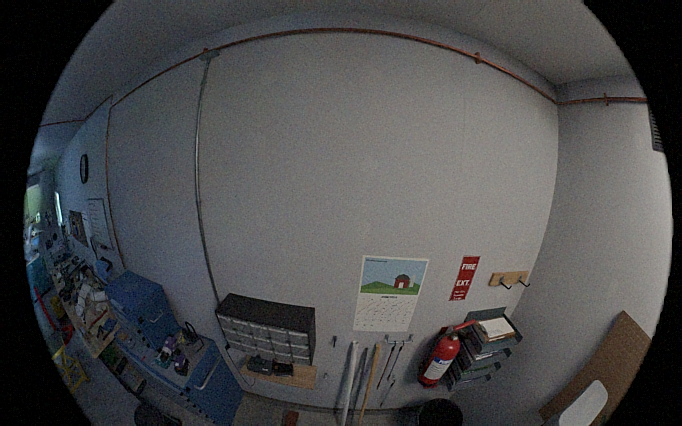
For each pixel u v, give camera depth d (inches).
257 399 51.32
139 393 25.36
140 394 27.71
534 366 22.50
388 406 49.61
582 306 15.85
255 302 33.79
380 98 24.24
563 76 14.41
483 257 31.22
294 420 45.41
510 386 26.58
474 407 35.09
